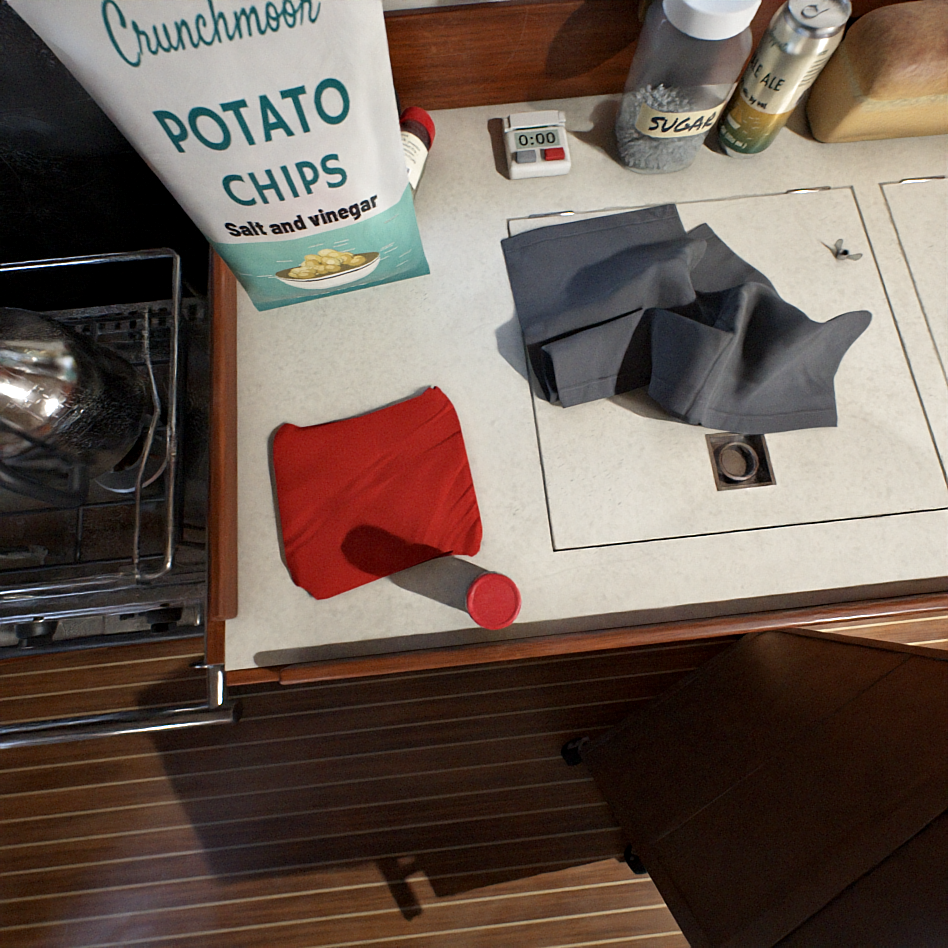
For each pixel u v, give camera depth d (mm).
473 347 457
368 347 458
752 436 449
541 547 417
